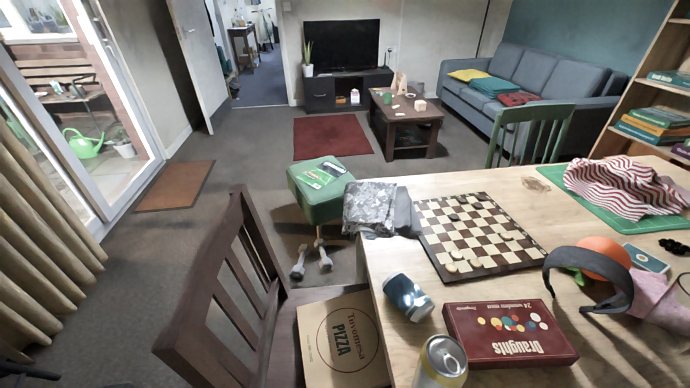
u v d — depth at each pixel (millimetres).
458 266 671
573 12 2594
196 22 2883
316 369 734
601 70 2148
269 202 2117
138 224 1941
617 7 2224
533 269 669
